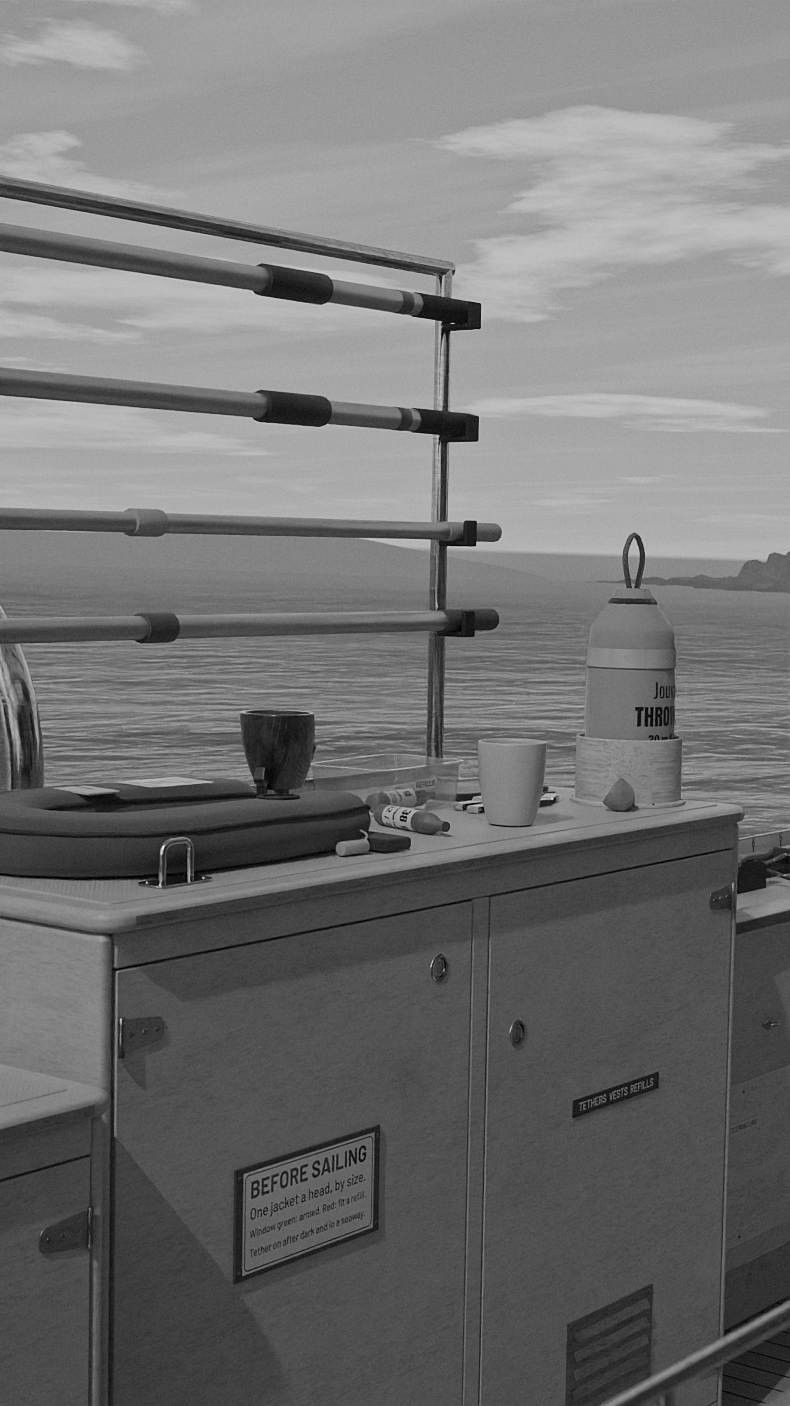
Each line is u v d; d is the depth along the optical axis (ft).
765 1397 10.435
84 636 8.315
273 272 9.008
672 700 9.503
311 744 8.695
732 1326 11.386
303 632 9.344
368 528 9.635
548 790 9.930
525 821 8.666
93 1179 6.369
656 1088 9.188
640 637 9.382
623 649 9.386
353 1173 7.578
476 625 10.311
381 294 9.595
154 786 8.039
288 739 8.600
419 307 9.818
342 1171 7.528
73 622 8.270
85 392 8.232
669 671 9.471
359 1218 7.620
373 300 9.557
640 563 9.620
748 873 11.735
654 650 9.394
